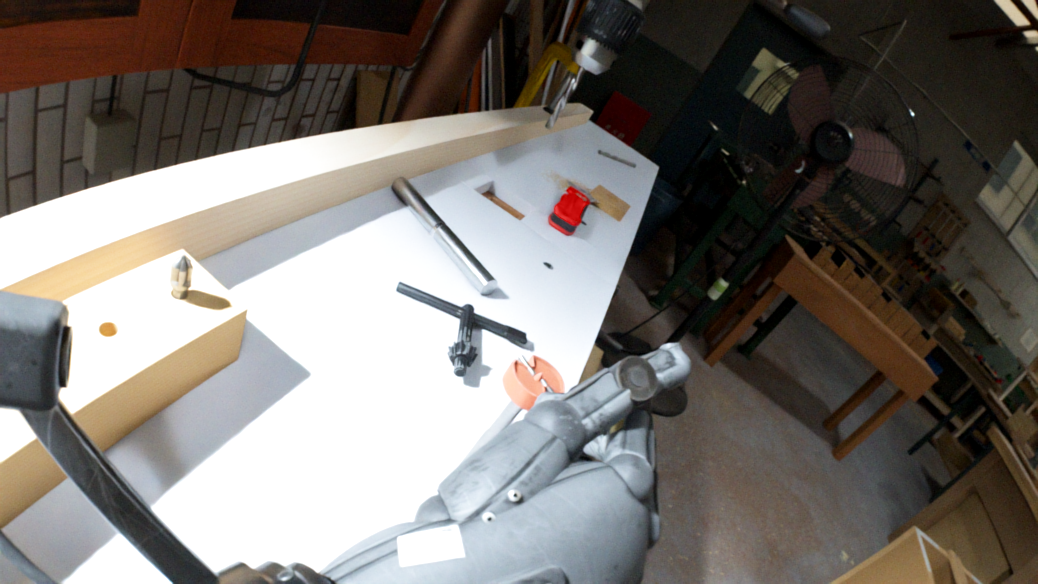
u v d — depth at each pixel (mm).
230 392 207
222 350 203
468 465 116
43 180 738
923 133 3814
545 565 100
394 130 451
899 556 755
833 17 3765
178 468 166
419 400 266
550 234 541
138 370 152
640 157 1289
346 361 260
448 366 299
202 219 238
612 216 706
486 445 122
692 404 1815
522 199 584
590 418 130
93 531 127
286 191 298
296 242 315
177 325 177
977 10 3054
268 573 83
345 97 1624
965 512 1476
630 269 2582
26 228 158
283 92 673
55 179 767
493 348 335
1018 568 987
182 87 967
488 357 325
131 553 131
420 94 592
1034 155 3380
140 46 464
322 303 285
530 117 791
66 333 66
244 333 237
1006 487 1268
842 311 1842
